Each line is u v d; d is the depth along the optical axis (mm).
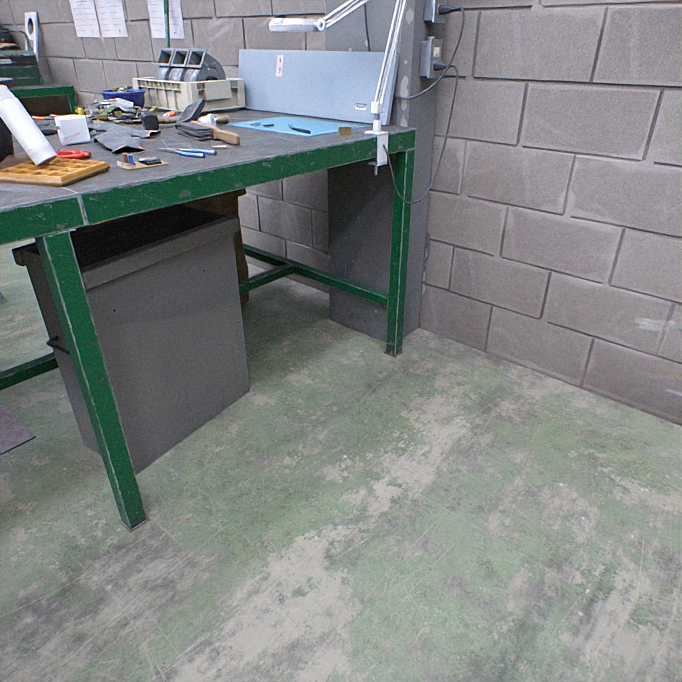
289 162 1394
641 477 1583
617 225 1689
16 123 1078
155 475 1587
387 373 2072
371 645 1144
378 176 1969
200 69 2051
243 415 1840
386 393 1955
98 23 3157
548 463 1634
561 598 1240
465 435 1749
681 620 1194
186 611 1211
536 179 1796
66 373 1538
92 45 3288
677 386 1752
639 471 1605
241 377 1899
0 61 3361
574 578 1286
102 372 1185
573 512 1466
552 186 1770
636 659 1119
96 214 1057
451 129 1932
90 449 1687
